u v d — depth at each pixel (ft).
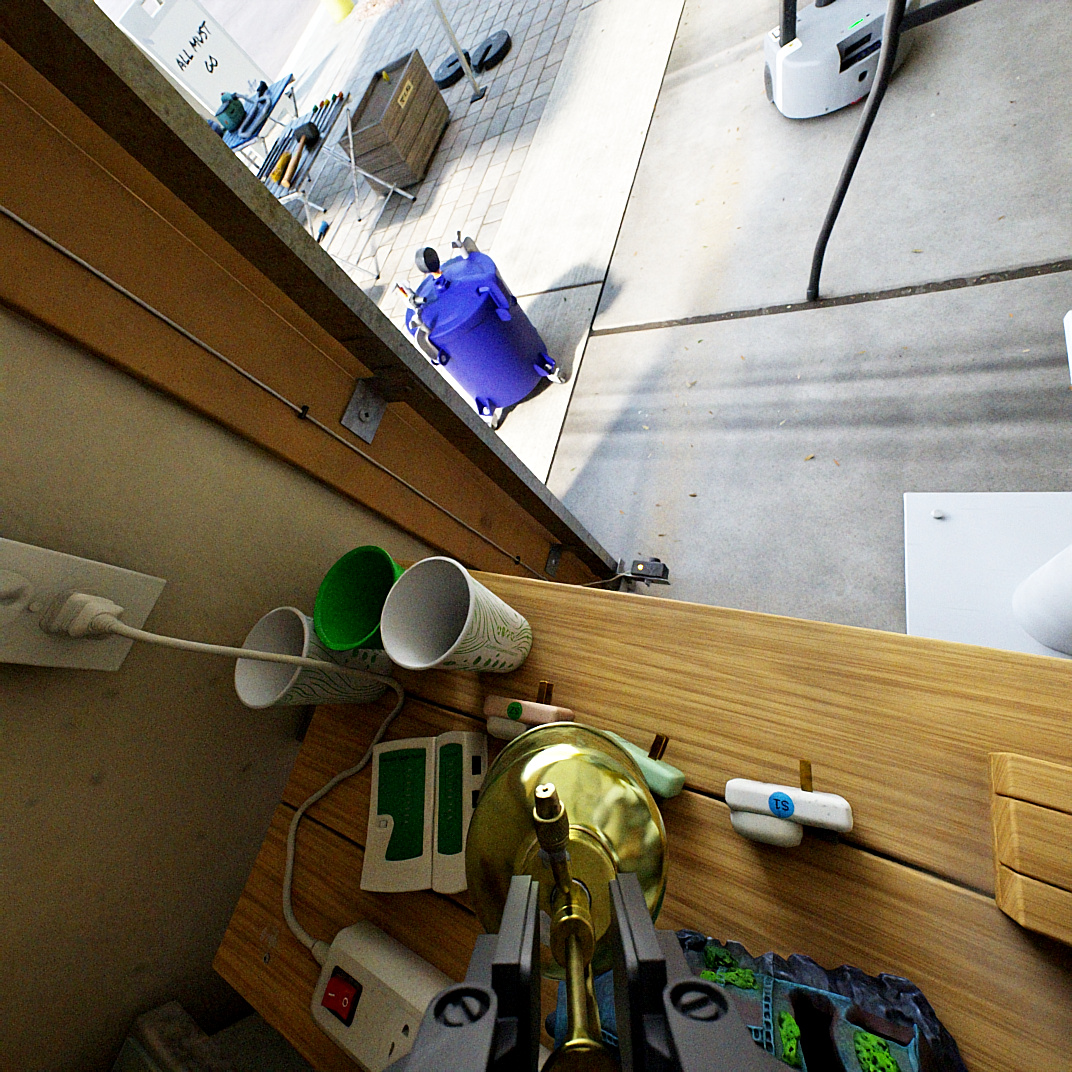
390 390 1.773
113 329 1.165
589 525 4.292
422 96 8.302
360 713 1.508
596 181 6.258
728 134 5.508
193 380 1.309
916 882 0.853
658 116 6.215
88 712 1.232
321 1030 1.092
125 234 1.175
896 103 4.647
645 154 6.031
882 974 0.825
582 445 4.672
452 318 4.183
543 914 0.520
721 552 3.697
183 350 1.285
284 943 1.318
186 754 1.426
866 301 4.013
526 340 4.680
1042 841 0.743
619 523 4.171
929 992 0.804
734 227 4.927
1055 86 4.028
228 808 1.544
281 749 1.680
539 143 7.246
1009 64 4.287
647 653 1.202
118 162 1.197
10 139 1.026
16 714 1.130
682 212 5.342
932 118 4.409
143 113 1.002
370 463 1.835
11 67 1.057
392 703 1.471
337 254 8.827
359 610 1.373
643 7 7.397
